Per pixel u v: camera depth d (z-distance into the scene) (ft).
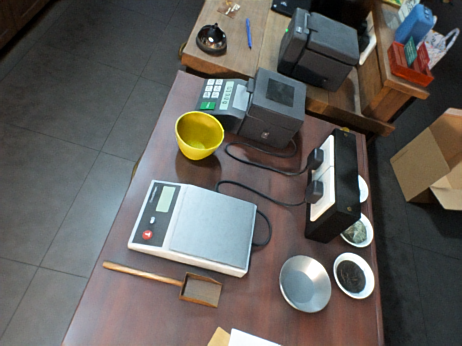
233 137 2.567
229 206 2.038
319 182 2.127
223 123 2.491
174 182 2.200
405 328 5.276
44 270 4.217
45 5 6.784
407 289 5.683
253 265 2.051
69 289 4.186
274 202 2.352
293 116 2.339
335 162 2.147
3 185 4.628
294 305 1.888
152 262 1.880
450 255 6.391
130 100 6.109
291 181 2.502
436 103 9.283
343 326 2.011
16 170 4.795
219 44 2.769
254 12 3.385
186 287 1.856
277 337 1.862
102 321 1.655
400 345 5.097
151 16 7.611
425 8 2.803
